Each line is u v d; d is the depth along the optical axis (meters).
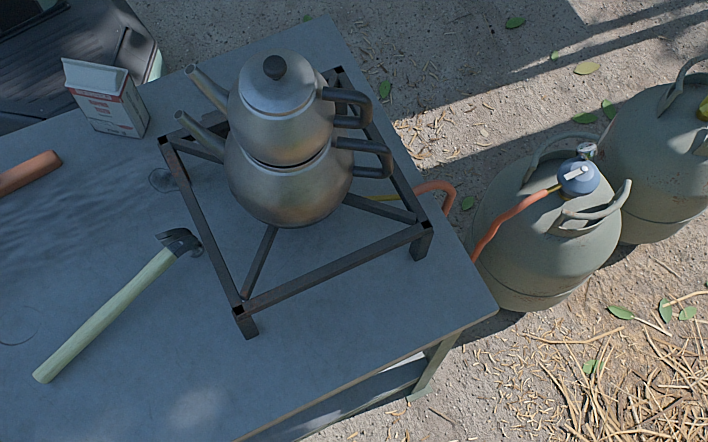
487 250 1.535
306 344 0.988
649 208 1.601
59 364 0.947
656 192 1.538
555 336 1.768
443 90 2.048
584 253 1.419
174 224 1.056
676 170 1.491
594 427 1.690
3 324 0.996
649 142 1.505
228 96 0.778
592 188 1.324
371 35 2.120
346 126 0.783
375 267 1.033
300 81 0.726
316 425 1.471
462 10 2.156
